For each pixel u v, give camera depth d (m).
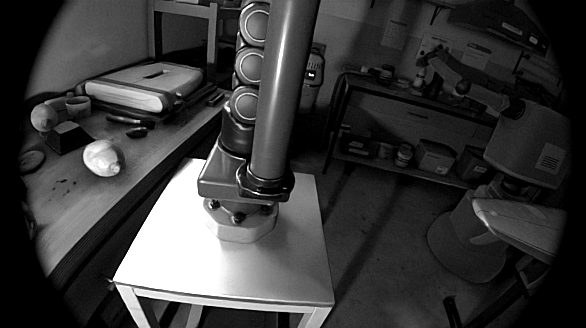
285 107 0.285
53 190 0.416
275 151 0.316
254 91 0.353
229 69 1.529
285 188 0.346
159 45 1.230
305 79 2.123
